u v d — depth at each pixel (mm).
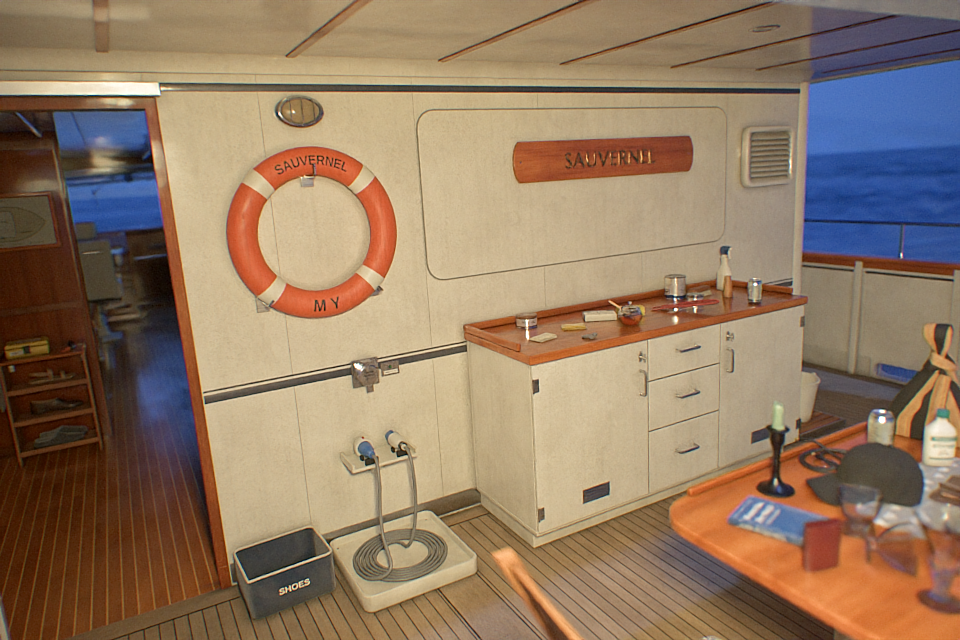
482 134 2995
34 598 2763
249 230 2478
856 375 4881
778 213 4062
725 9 2182
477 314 3136
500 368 2877
